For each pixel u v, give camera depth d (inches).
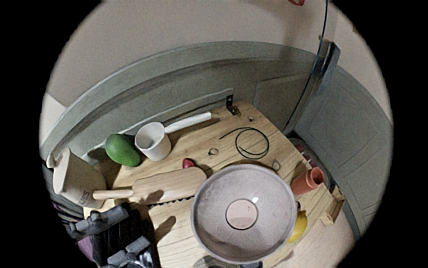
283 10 6.44
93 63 3.84
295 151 10.00
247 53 9.40
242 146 10.52
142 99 8.46
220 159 9.80
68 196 2.79
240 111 13.33
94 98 5.16
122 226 5.08
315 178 6.47
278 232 4.88
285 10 6.44
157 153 8.72
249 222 6.40
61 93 2.71
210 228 5.62
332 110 25.42
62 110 3.43
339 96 21.12
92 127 6.71
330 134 28.85
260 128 11.77
